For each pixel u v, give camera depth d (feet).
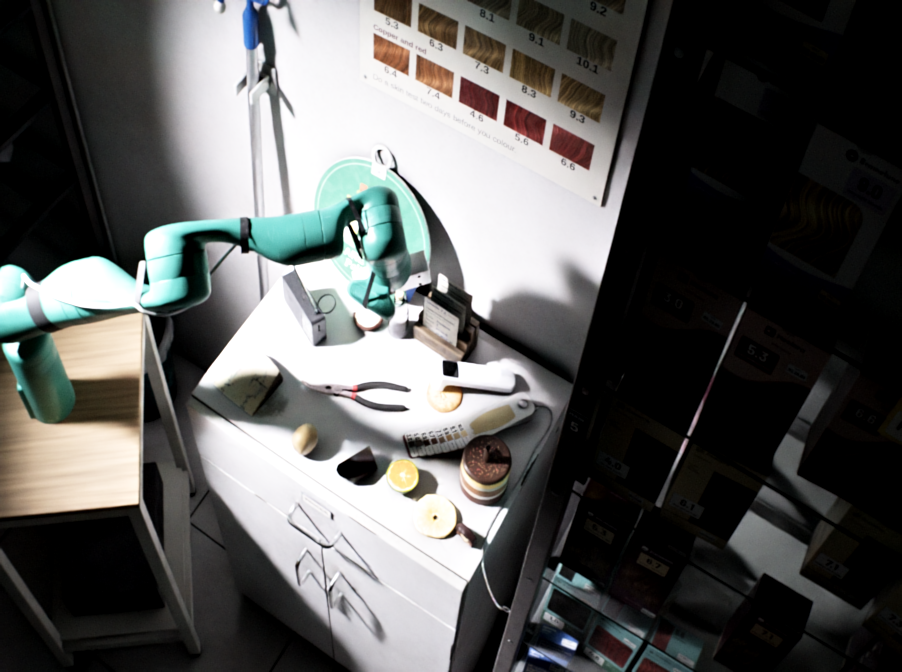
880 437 2.898
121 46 6.408
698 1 2.171
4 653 7.576
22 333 5.107
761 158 2.633
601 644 4.925
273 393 5.809
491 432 5.720
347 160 5.793
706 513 3.677
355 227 6.016
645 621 4.707
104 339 6.306
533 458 5.733
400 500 5.524
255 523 6.436
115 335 6.330
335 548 5.906
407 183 5.740
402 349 6.047
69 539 7.299
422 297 6.262
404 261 5.157
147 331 6.673
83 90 7.060
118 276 4.784
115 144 7.318
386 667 6.959
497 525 5.494
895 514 3.314
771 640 3.993
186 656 7.745
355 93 5.465
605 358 3.209
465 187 5.489
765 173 2.658
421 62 5.005
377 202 4.768
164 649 7.755
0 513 5.601
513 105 4.862
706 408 3.256
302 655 7.851
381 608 6.168
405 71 5.111
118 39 6.373
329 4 5.104
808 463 3.148
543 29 4.444
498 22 4.559
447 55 4.876
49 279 4.898
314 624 7.228
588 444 4.024
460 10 4.634
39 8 6.462
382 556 5.573
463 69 4.881
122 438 5.946
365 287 5.312
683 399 3.311
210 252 7.585
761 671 4.207
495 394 5.937
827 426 2.986
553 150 4.916
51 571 7.991
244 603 8.033
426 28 4.829
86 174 7.746
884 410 2.814
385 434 5.733
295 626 7.556
